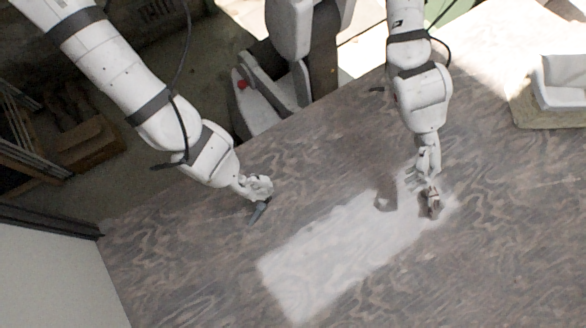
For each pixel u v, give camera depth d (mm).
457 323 785
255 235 861
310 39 881
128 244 860
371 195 890
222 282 825
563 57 866
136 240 863
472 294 805
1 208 566
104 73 505
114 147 1674
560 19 1066
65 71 1804
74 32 477
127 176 1695
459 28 1063
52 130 1789
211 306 807
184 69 1901
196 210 886
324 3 865
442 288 810
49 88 1837
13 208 606
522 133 940
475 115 962
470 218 865
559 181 893
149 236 866
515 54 1027
